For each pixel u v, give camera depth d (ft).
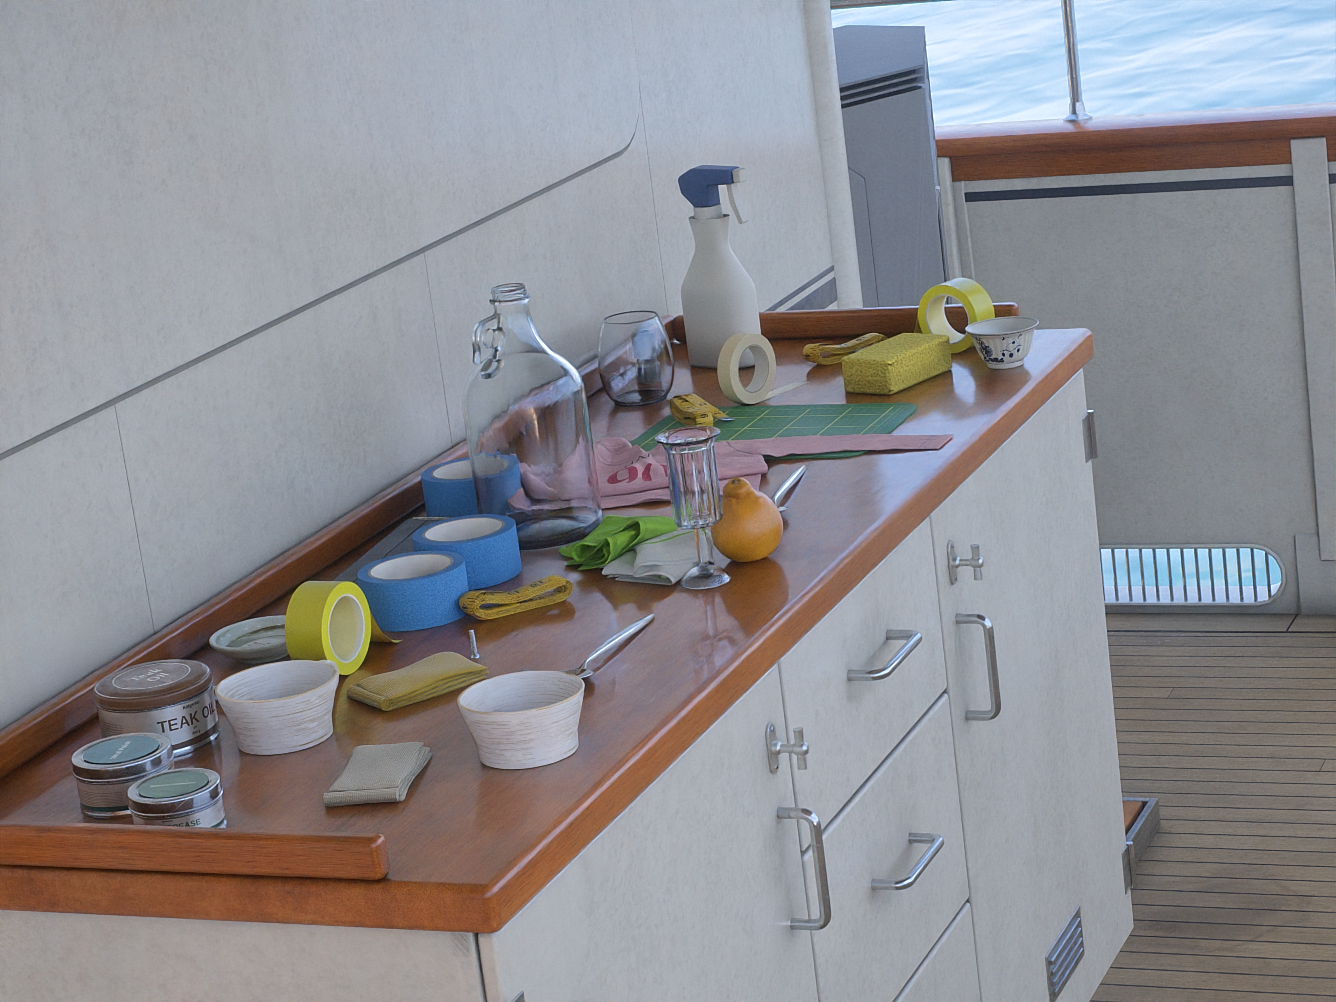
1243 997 13.281
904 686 10.504
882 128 15.596
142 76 9.578
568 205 12.439
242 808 8.327
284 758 8.677
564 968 8.030
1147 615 18.352
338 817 8.170
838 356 12.498
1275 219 17.435
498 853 7.780
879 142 15.595
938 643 10.840
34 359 9.039
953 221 18.094
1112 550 18.376
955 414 11.461
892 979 10.361
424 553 9.938
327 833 7.735
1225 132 17.333
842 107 15.452
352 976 7.855
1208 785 15.662
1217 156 17.442
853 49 16.582
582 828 8.046
